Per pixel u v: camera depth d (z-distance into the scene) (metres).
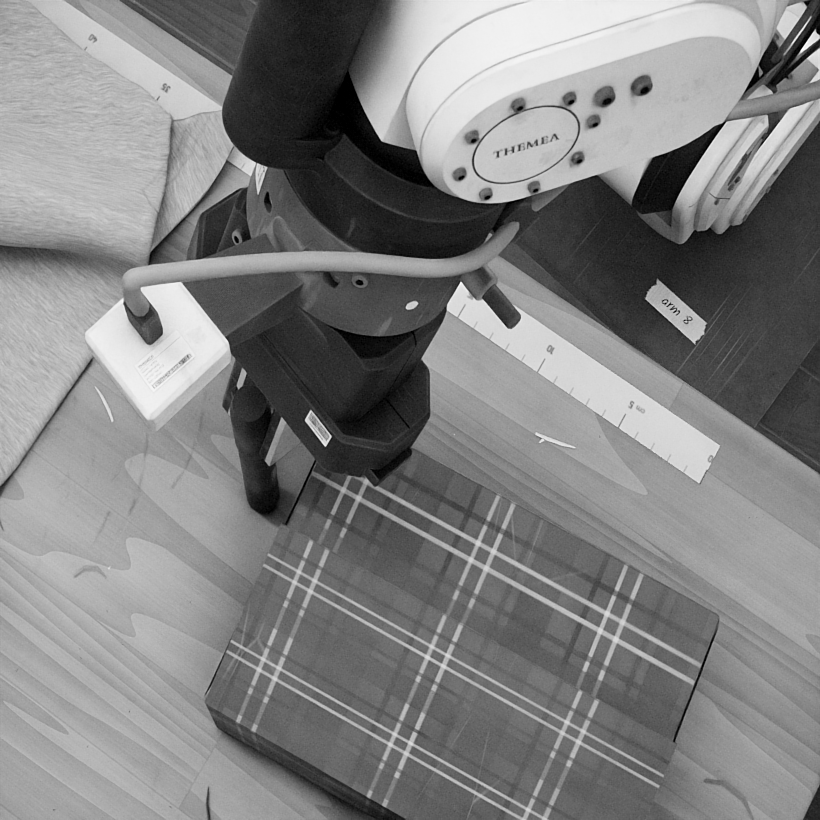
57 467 0.804
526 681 0.682
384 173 0.522
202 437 0.812
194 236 0.652
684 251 1.648
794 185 1.674
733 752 0.780
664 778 0.775
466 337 0.833
